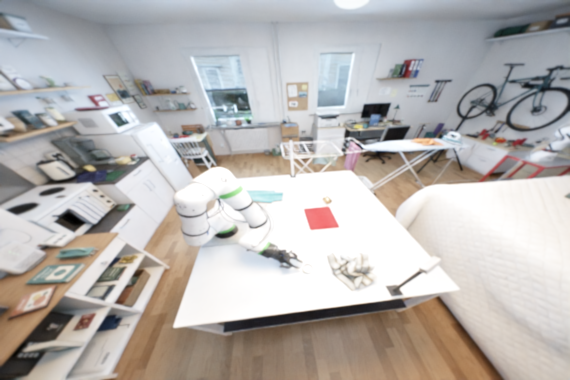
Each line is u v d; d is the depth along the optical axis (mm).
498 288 971
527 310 862
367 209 1416
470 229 1076
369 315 1398
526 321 870
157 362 1199
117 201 1834
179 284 1642
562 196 1125
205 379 1127
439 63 3289
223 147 4074
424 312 1405
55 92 1835
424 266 620
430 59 3227
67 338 1028
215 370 1160
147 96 3207
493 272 986
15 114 1428
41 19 1805
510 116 2855
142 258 1485
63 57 1956
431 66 3313
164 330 1349
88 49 2253
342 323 1358
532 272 827
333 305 844
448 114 4077
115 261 1429
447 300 1303
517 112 2965
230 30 2679
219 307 849
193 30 2639
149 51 2762
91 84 2227
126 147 2040
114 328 1295
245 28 2680
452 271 1224
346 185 1718
